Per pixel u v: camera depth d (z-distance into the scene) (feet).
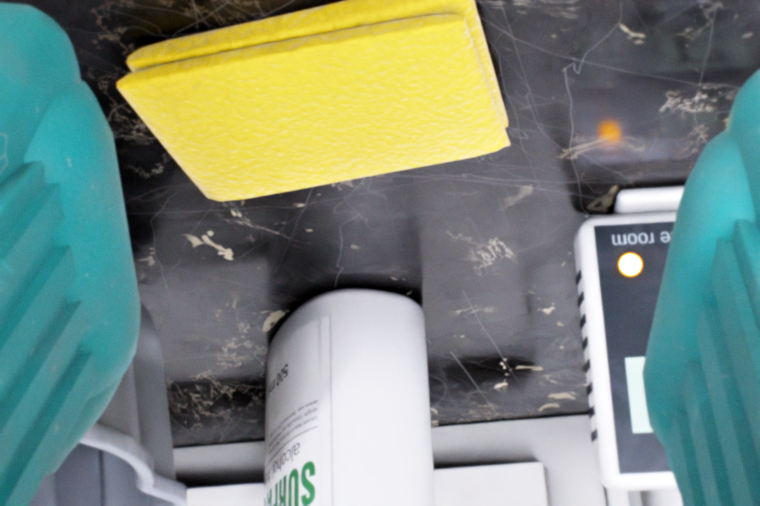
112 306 0.270
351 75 1.013
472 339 1.674
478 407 1.930
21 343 0.233
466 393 1.870
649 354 0.266
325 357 1.456
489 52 1.074
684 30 1.053
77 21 1.020
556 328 1.646
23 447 0.246
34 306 0.237
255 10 1.013
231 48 1.014
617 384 1.242
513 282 1.510
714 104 1.159
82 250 0.253
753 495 0.196
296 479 1.422
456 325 1.628
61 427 0.259
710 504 0.222
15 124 0.230
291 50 0.987
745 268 0.214
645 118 1.178
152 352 1.338
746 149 0.222
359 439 1.394
